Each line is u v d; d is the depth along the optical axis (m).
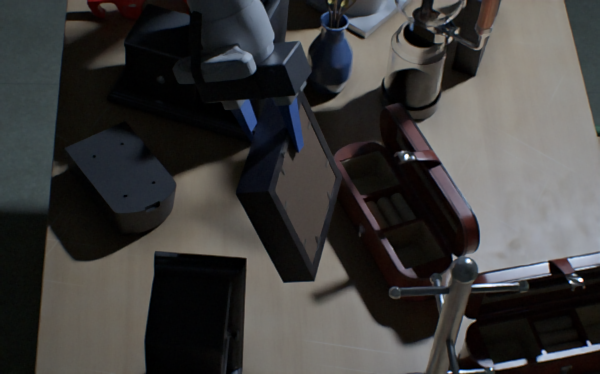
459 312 1.554
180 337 1.587
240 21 1.455
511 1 2.298
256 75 1.491
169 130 2.070
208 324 1.600
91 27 2.197
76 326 1.841
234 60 1.431
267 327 1.859
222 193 2.000
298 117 1.545
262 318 1.867
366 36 2.216
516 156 2.080
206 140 2.062
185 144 2.054
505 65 2.201
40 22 3.209
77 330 1.837
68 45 2.169
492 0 1.900
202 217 1.970
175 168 2.024
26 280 2.748
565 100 2.161
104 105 2.094
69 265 1.903
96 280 1.890
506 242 1.975
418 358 1.842
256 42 1.471
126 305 1.867
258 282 1.905
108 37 2.185
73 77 2.126
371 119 2.109
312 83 2.121
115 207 1.895
